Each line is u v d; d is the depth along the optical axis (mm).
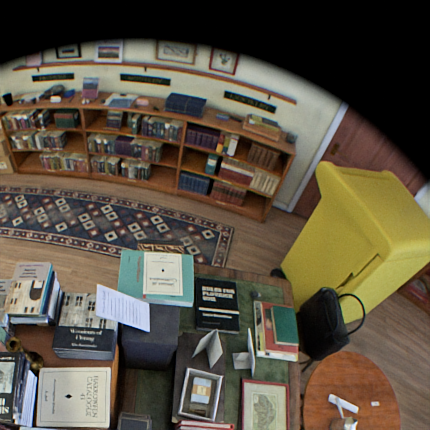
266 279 1656
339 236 1508
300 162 2000
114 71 1559
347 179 1219
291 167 2104
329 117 1381
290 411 1535
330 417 1548
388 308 2504
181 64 1379
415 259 1325
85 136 2108
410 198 1245
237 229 2589
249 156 1917
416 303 2507
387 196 1219
